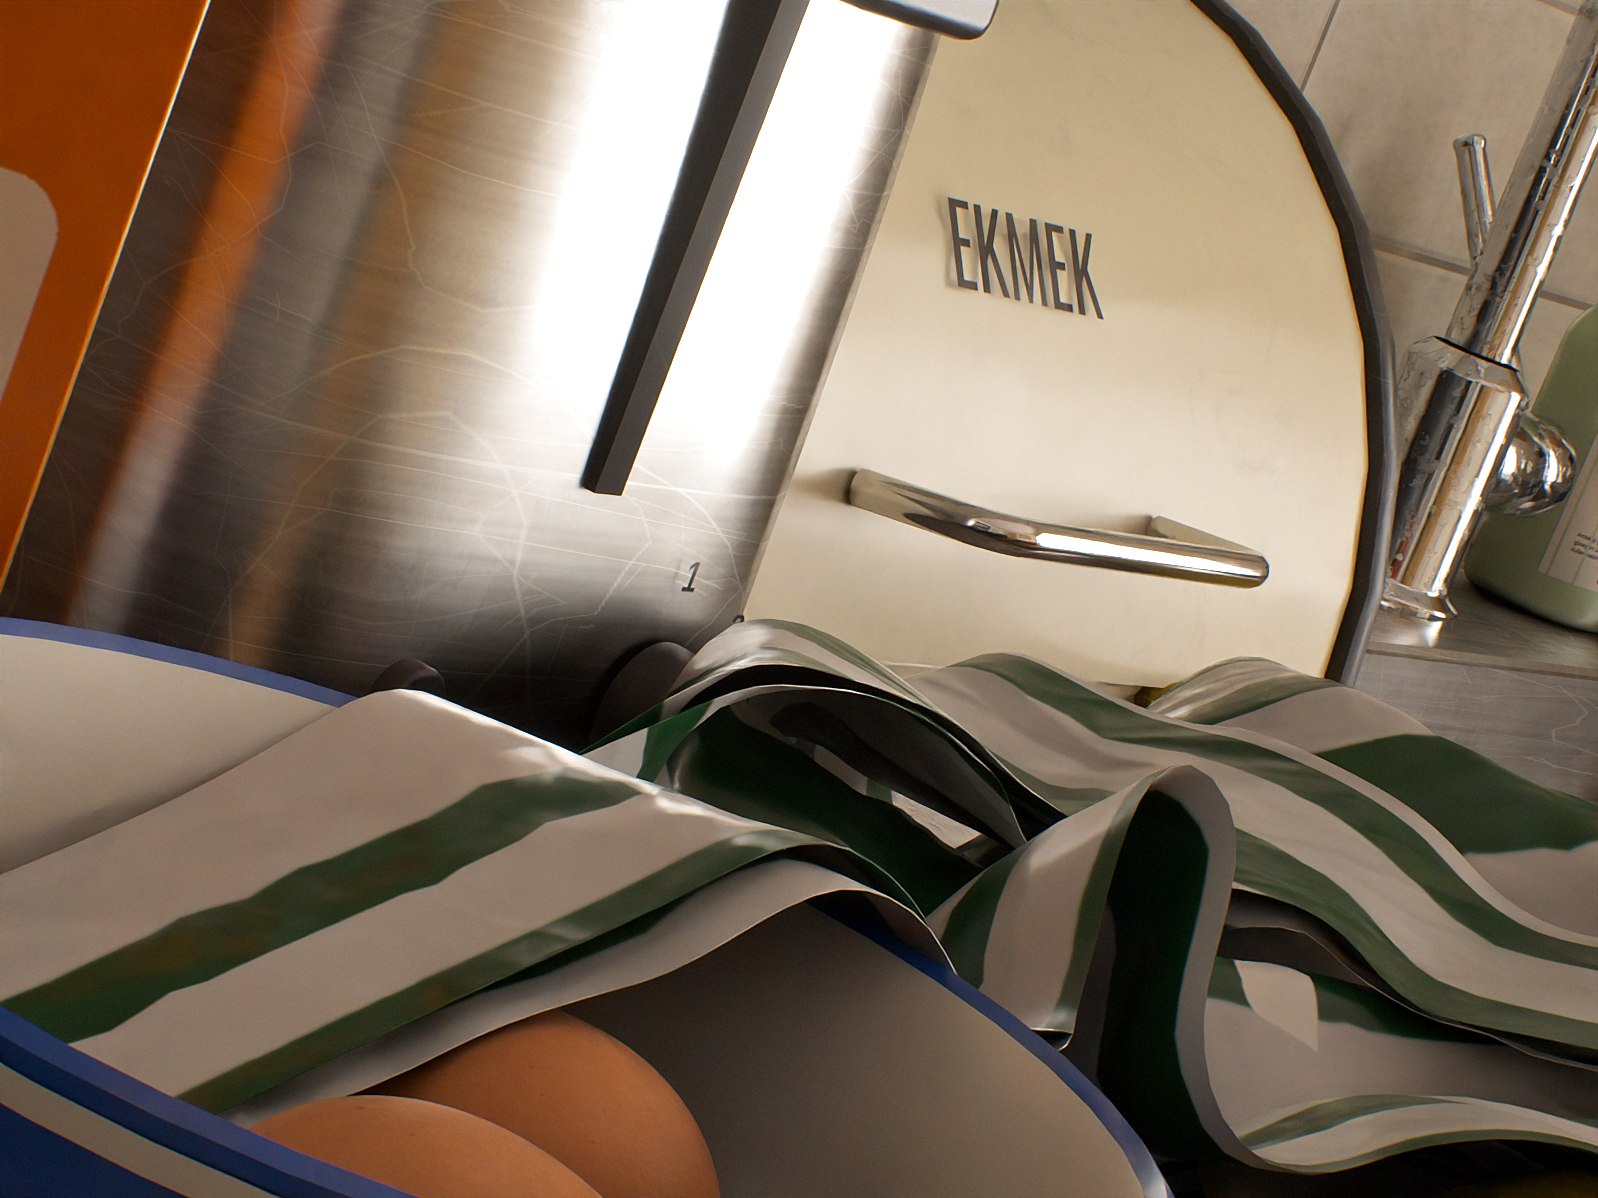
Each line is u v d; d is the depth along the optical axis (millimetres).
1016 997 526
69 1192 355
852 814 640
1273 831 693
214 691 490
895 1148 474
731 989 492
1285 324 1032
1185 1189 612
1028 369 935
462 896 461
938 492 877
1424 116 1458
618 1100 440
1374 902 684
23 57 480
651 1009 494
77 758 480
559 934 453
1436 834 713
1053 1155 456
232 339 570
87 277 488
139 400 572
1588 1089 658
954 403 911
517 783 484
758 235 630
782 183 630
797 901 466
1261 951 708
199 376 570
